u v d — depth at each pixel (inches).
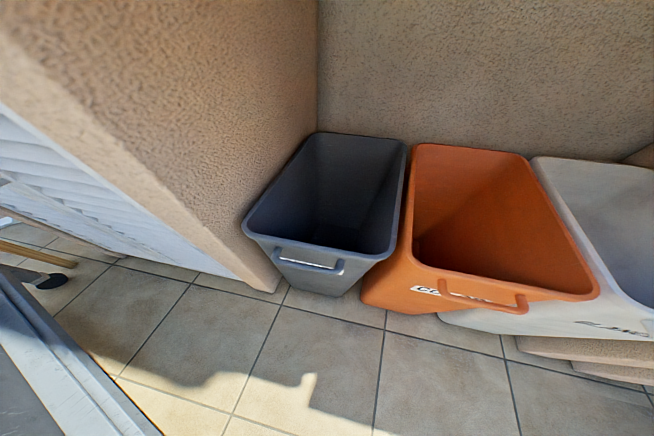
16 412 13.36
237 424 19.85
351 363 23.12
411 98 19.40
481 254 18.80
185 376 22.27
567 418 20.25
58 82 4.59
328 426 19.79
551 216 13.54
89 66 4.96
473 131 20.77
